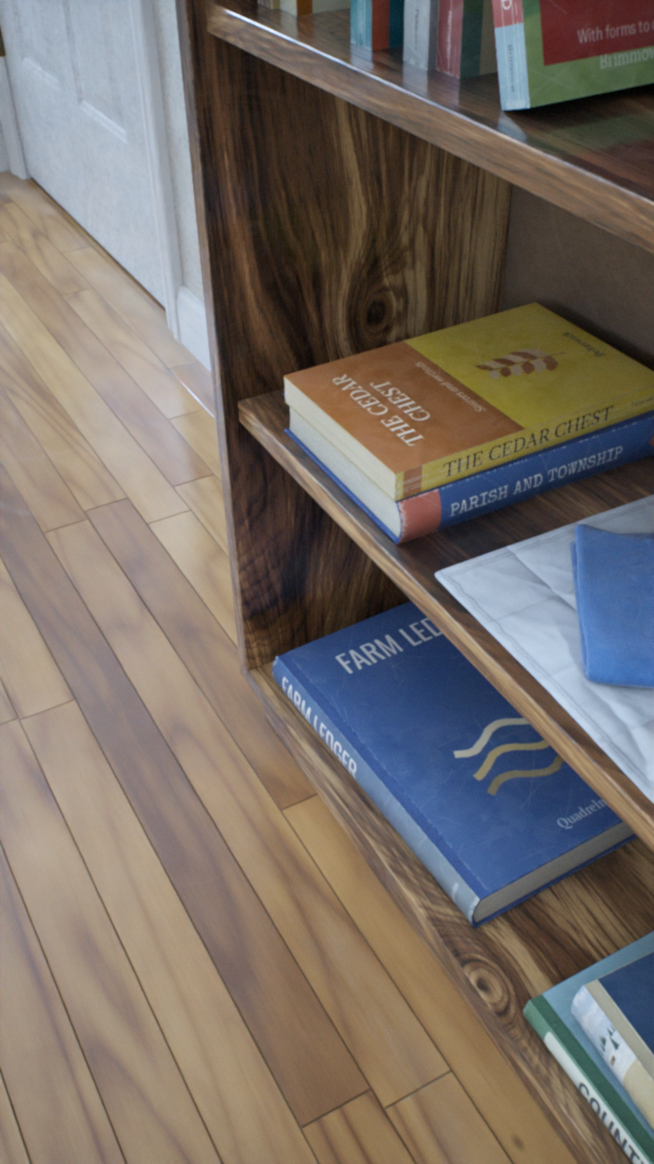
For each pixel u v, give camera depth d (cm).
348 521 71.2
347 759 87.6
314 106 72.4
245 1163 74.6
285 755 102.9
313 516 92.7
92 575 124.6
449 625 63.2
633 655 58.2
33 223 208.5
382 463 65.9
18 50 202.2
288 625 98.6
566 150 43.0
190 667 112.5
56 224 206.8
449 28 50.4
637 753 54.4
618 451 72.6
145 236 172.2
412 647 95.9
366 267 81.4
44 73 193.7
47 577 124.5
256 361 81.3
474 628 62.0
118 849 95.1
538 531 68.9
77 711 108.0
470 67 50.9
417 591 65.5
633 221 39.8
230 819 97.3
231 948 87.3
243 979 85.2
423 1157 74.6
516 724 88.6
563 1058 69.1
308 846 94.8
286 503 90.4
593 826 80.5
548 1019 70.5
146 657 113.8
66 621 118.5
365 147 75.9
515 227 85.1
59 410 153.3
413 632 97.4
